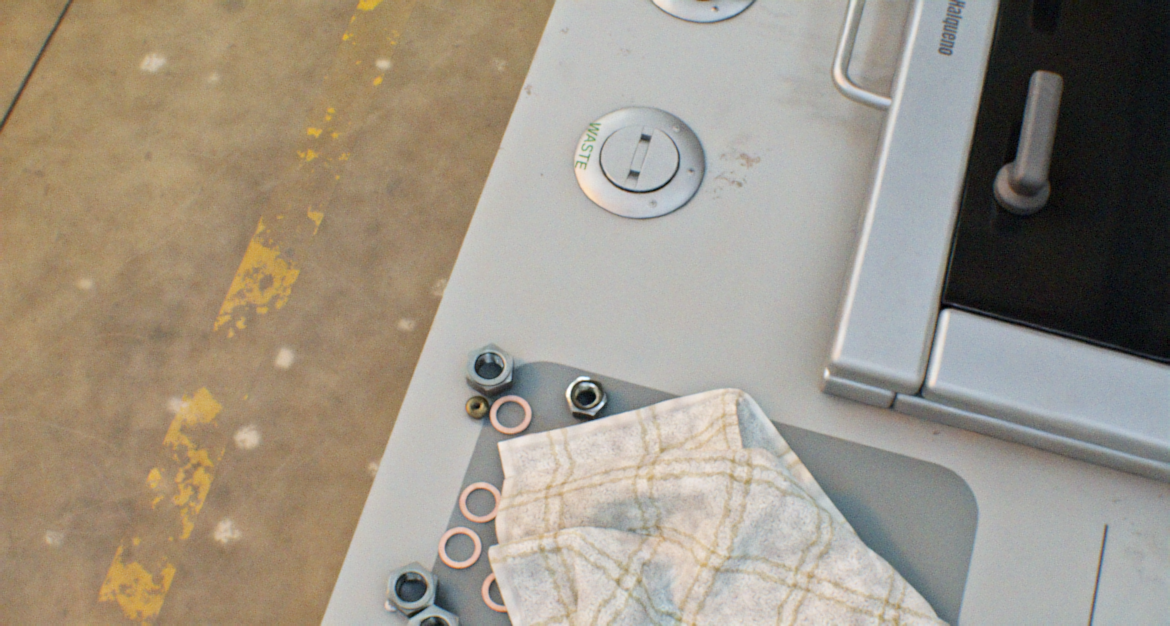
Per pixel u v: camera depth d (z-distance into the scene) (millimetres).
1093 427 828
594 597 795
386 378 1754
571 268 921
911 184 895
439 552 842
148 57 1955
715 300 912
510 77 1939
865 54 991
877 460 866
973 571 838
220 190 1865
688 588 812
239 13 1985
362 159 1885
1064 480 861
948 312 859
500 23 1977
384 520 850
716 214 938
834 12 1006
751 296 913
